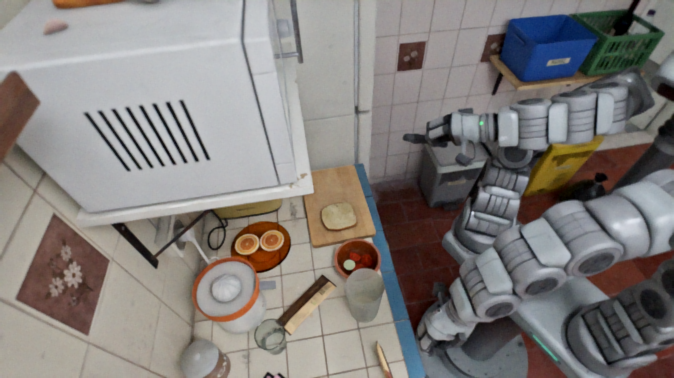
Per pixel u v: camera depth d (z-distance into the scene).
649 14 1.477
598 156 2.546
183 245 0.853
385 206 2.280
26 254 0.436
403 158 2.261
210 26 0.386
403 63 1.711
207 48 0.364
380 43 1.606
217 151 0.476
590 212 0.468
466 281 0.548
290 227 1.138
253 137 0.469
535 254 0.474
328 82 1.054
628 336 0.732
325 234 1.094
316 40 0.944
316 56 0.981
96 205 0.513
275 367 0.861
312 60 0.988
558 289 0.993
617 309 0.750
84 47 0.363
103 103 0.390
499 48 1.740
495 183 0.951
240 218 1.165
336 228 1.093
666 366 1.608
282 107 0.442
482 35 1.666
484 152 1.944
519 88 1.579
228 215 1.136
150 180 0.495
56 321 0.468
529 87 1.585
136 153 0.453
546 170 2.087
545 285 0.470
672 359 1.627
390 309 0.955
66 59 0.347
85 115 0.397
